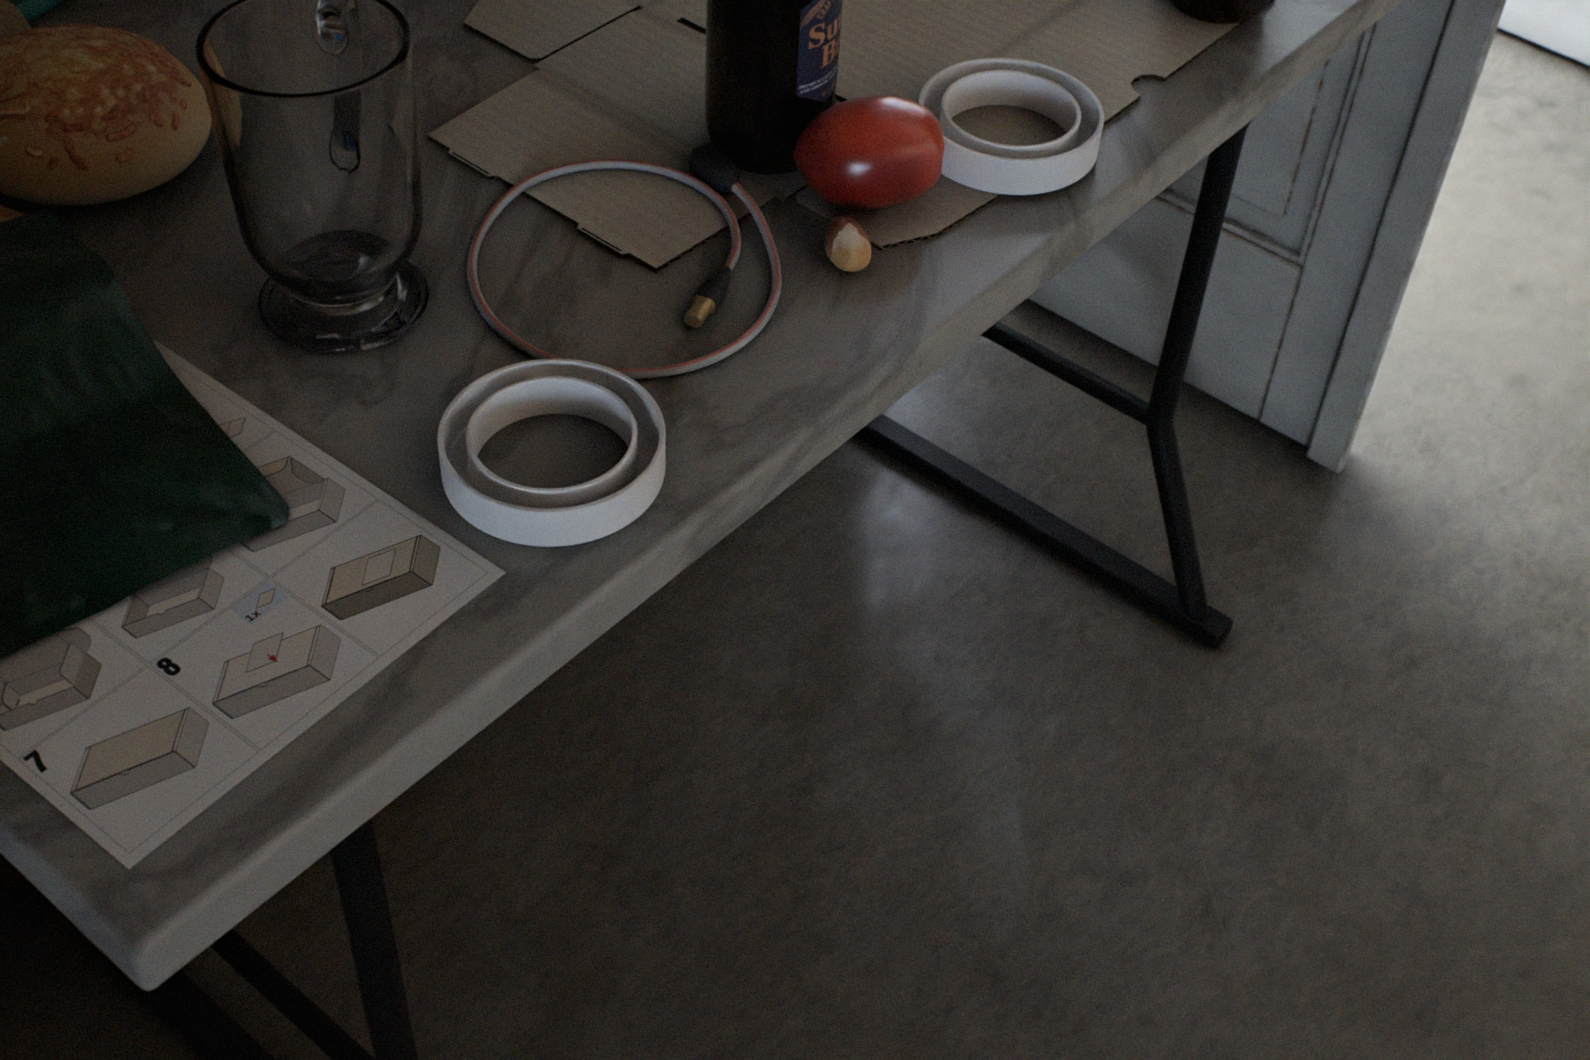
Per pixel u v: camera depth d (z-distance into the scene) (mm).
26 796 624
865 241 825
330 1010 1417
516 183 866
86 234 834
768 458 749
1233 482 1850
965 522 1799
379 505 722
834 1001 1436
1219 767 1605
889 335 804
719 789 1571
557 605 691
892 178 831
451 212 854
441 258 831
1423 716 1651
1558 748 1632
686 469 743
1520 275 2098
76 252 776
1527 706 1663
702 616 1704
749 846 1532
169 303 803
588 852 1523
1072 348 1984
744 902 1495
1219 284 1839
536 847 1525
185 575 694
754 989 1441
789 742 1608
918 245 849
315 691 658
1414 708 1657
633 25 964
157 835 614
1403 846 1554
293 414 757
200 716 649
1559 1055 1425
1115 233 1893
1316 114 1678
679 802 1560
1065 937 1483
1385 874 1534
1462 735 1638
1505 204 2191
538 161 879
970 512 1808
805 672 1662
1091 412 1914
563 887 1499
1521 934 1499
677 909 1488
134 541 695
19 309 747
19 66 822
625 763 1586
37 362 746
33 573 689
